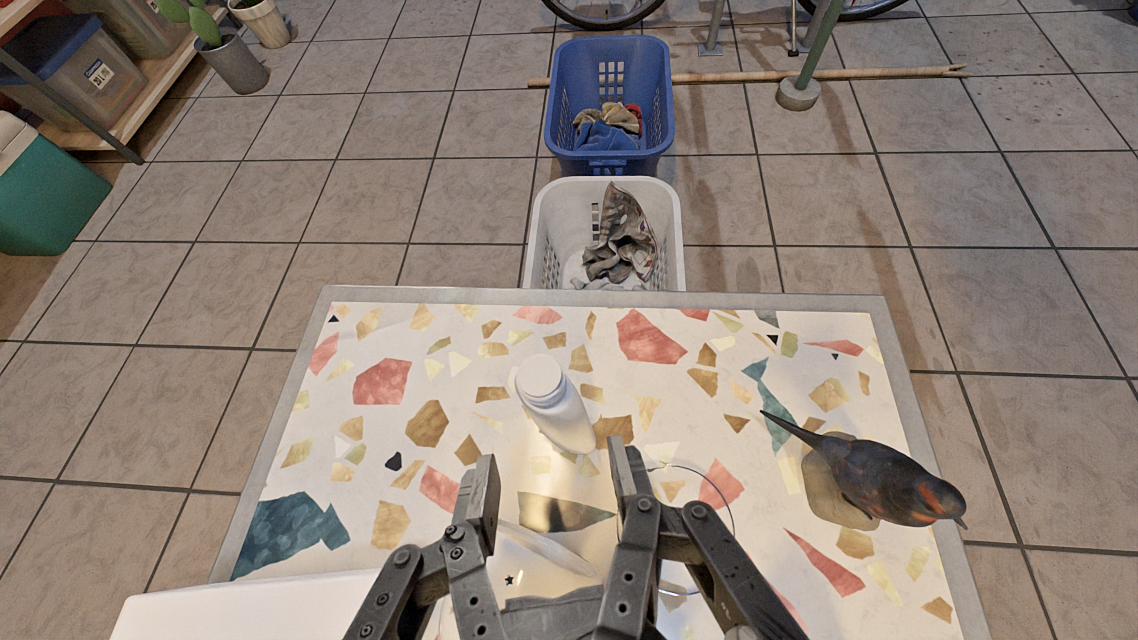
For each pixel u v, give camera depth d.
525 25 1.996
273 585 0.233
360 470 0.318
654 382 0.332
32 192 1.443
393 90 1.838
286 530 0.302
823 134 1.534
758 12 1.908
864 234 1.326
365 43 2.022
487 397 0.337
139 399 1.244
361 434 0.330
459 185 1.548
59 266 1.507
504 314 0.370
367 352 0.363
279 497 0.313
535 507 0.297
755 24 1.871
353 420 0.336
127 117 1.718
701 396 0.325
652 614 0.136
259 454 0.333
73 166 1.551
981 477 0.994
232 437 1.169
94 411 1.237
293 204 1.564
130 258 1.500
